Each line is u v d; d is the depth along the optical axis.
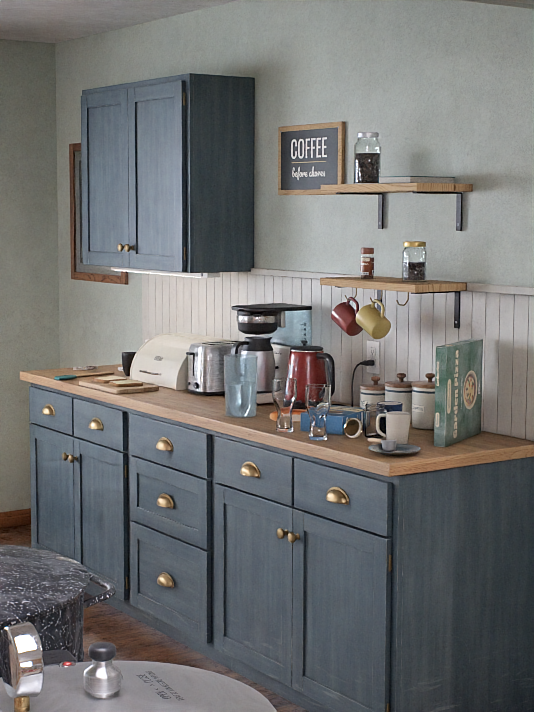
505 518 3.990
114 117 5.541
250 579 4.389
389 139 4.561
